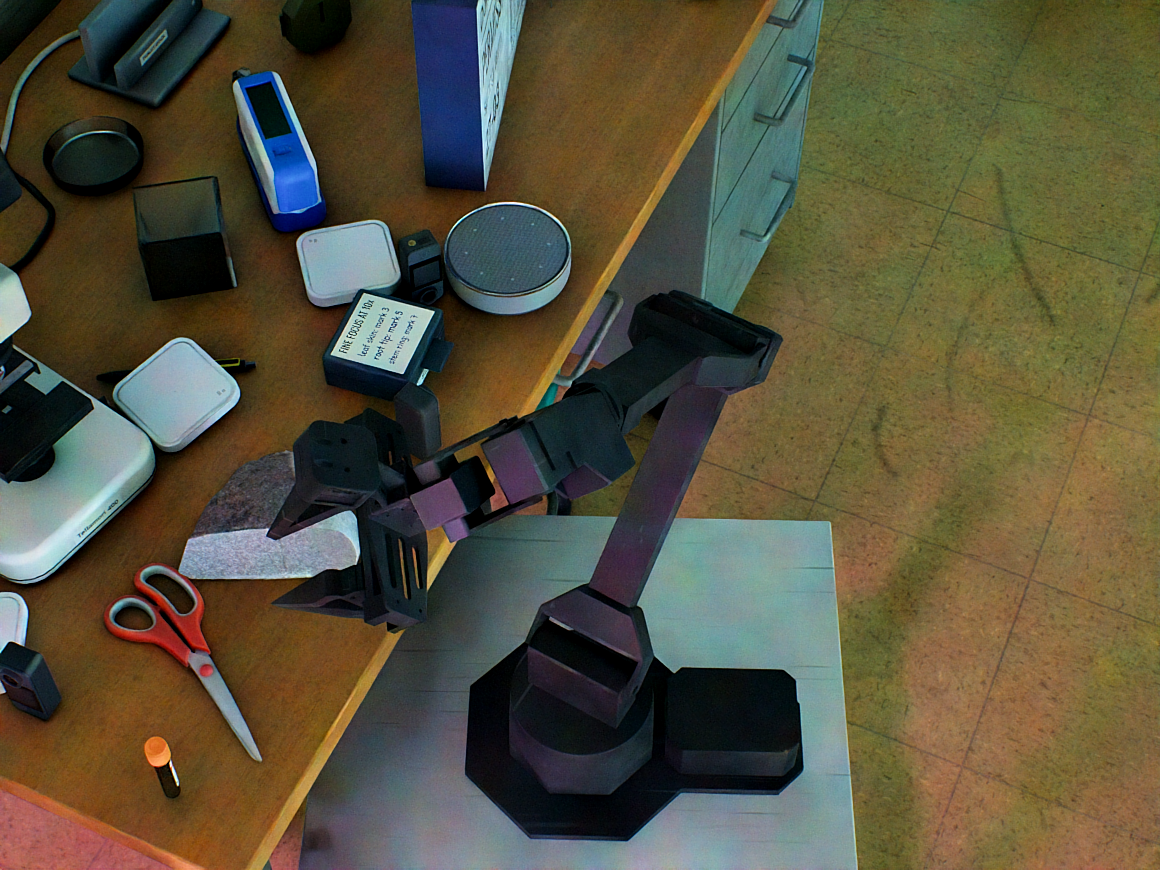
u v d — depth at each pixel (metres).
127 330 1.688
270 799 1.403
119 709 1.449
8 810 2.221
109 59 1.867
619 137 1.843
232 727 1.433
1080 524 2.478
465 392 1.644
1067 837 2.202
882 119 2.957
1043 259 2.772
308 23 1.888
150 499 1.572
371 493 1.133
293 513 1.257
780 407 2.599
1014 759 2.265
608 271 1.739
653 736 1.618
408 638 1.688
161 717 1.445
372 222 1.750
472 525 1.172
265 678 1.467
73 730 1.438
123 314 1.699
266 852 1.393
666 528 1.497
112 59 1.873
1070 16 3.111
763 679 1.601
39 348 1.674
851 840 1.568
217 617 1.501
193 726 1.440
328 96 1.879
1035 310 2.710
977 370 2.641
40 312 1.701
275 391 1.644
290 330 1.688
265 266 1.736
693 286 2.312
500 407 1.634
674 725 1.574
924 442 2.562
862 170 2.887
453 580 1.727
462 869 1.551
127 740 1.433
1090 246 2.789
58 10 1.959
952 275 2.752
